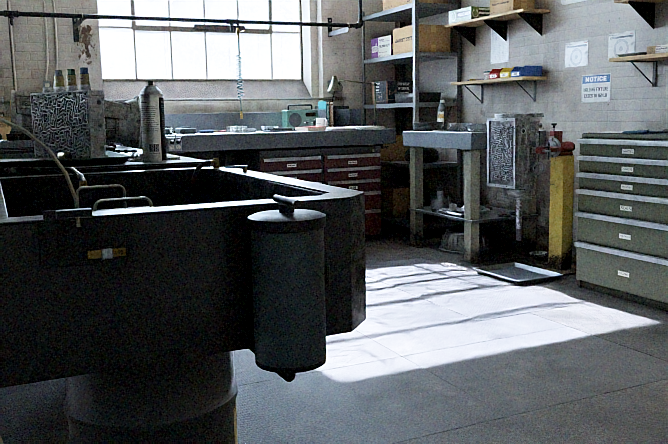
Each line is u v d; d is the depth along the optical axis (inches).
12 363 40.82
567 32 193.10
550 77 200.22
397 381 112.70
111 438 56.47
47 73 223.94
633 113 175.53
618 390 107.43
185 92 246.08
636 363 118.42
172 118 238.03
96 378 56.08
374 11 264.94
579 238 167.13
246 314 46.39
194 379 57.45
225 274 45.47
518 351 125.54
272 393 108.89
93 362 42.70
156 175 76.77
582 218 165.78
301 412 101.71
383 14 244.87
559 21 195.44
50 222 39.80
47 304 41.23
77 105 81.87
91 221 41.54
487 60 224.54
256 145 215.85
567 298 160.09
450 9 234.86
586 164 163.36
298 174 223.45
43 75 224.59
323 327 44.11
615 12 178.06
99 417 56.47
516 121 170.79
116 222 42.13
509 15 202.60
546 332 135.94
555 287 170.23
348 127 231.99
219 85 253.55
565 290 167.21
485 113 227.52
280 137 218.72
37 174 75.33
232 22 227.93
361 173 232.56
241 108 233.19
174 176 77.59
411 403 104.05
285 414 101.15
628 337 131.95
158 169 78.36
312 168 225.20
